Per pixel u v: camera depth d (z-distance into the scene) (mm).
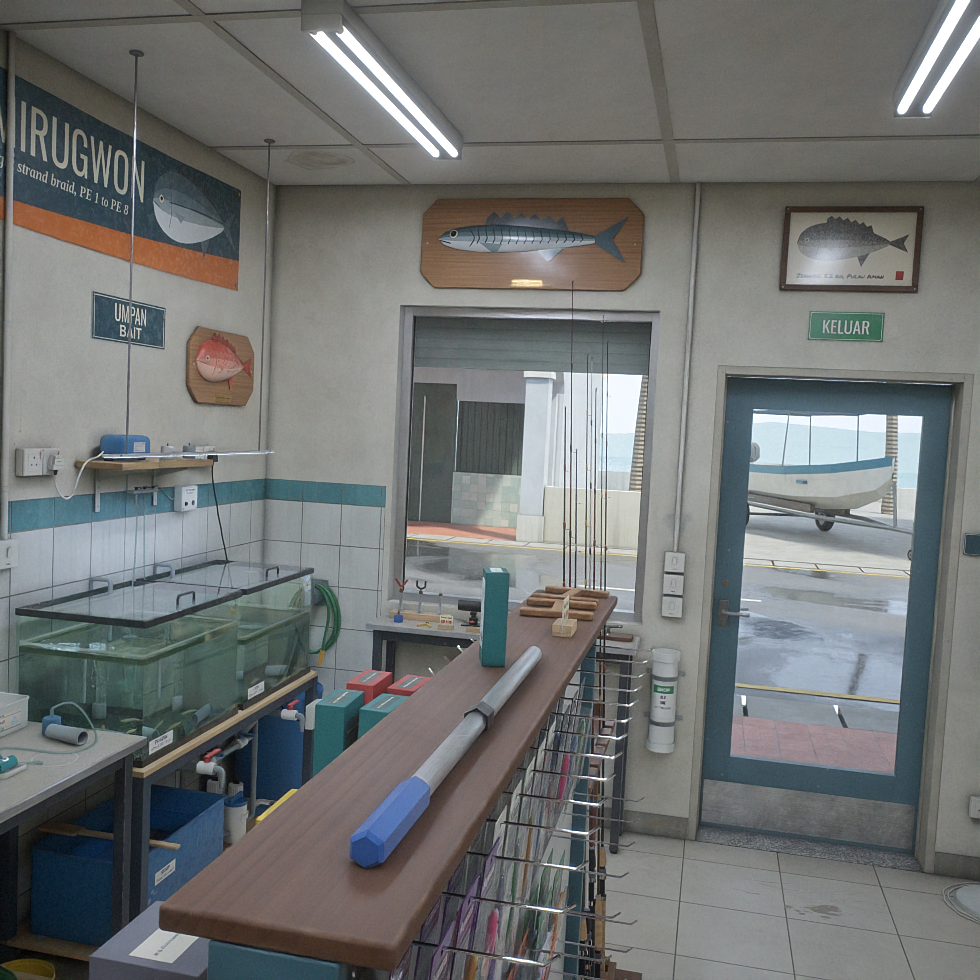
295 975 674
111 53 3011
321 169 4287
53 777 2491
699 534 4267
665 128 3461
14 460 3017
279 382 4670
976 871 4084
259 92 3305
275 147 3956
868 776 4322
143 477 3703
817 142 3547
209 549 4224
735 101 3160
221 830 3554
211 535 4233
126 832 2812
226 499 4343
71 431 3274
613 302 4296
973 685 4051
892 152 3622
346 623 4660
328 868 765
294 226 4610
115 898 2819
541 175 4202
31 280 3039
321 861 776
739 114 3284
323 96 3313
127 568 3638
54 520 3217
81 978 3068
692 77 2968
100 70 3168
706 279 4202
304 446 4659
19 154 2949
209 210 4036
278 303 4649
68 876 3042
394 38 2782
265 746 4323
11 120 2884
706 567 4272
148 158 3591
